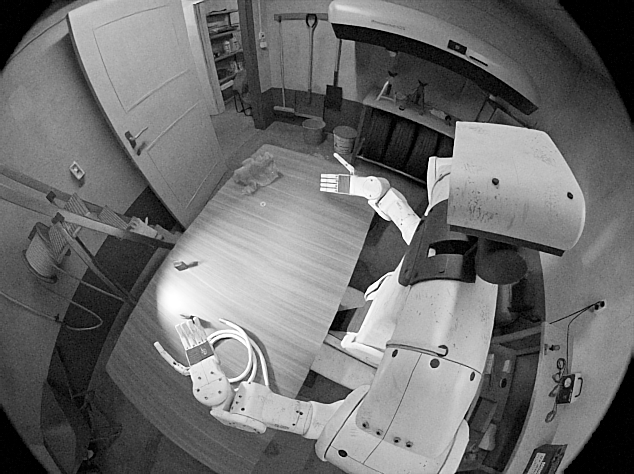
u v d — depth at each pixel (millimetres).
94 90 467
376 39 864
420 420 101
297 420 299
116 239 1169
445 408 94
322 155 2270
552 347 394
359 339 420
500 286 1212
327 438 131
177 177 1399
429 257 180
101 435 615
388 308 261
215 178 1962
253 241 793
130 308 1340
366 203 895
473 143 103
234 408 291
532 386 562
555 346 407
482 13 507
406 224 598
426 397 105
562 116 610
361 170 2152
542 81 583
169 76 925
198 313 644
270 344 605
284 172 990
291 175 979
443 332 125
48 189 411
